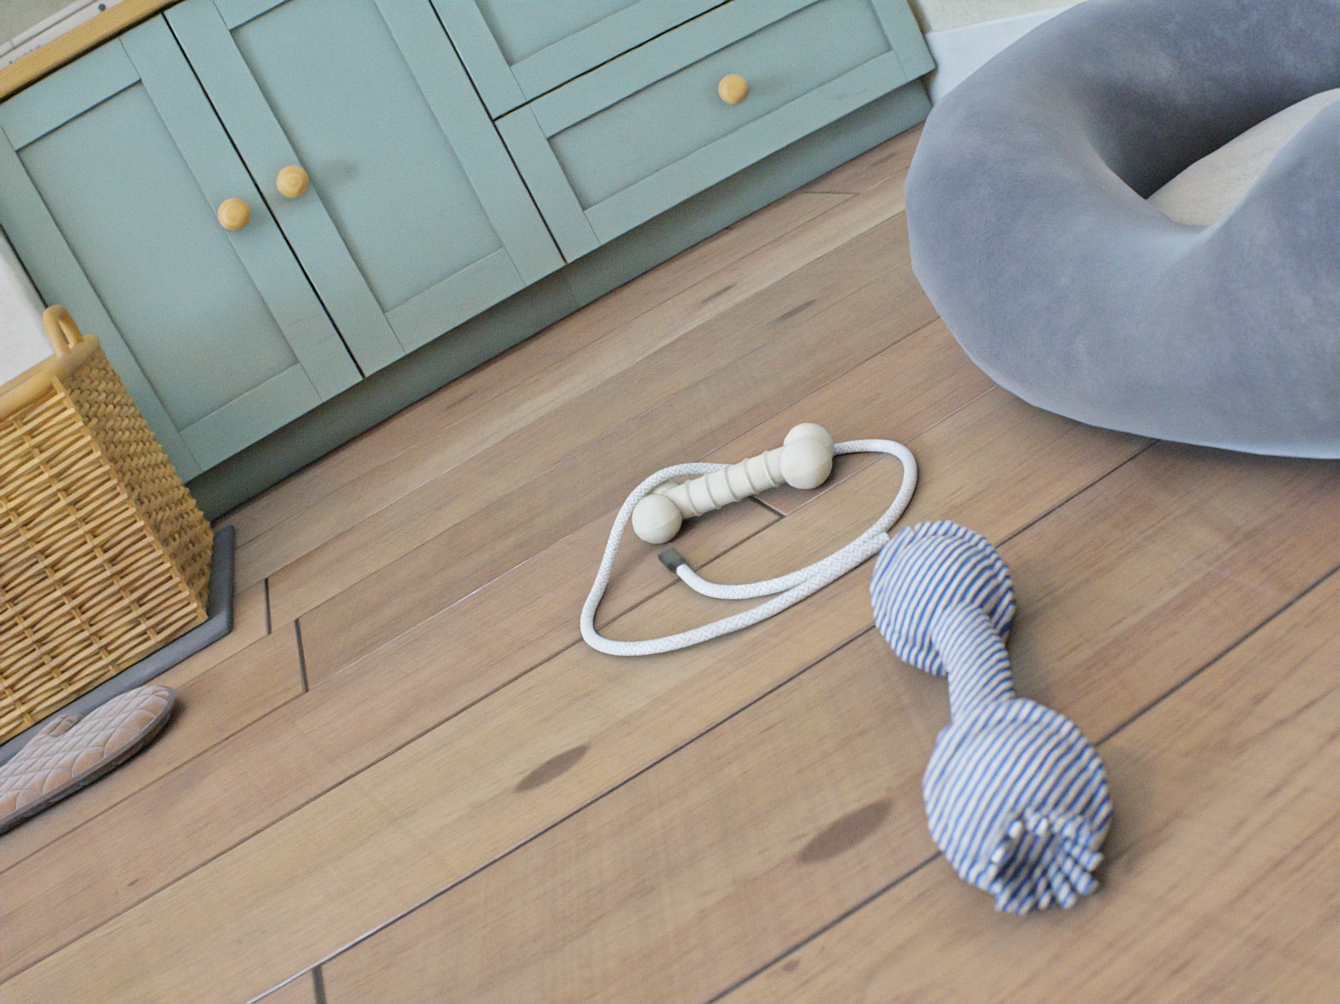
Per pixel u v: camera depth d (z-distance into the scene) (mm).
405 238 1720
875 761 618
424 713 898
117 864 905
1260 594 586
